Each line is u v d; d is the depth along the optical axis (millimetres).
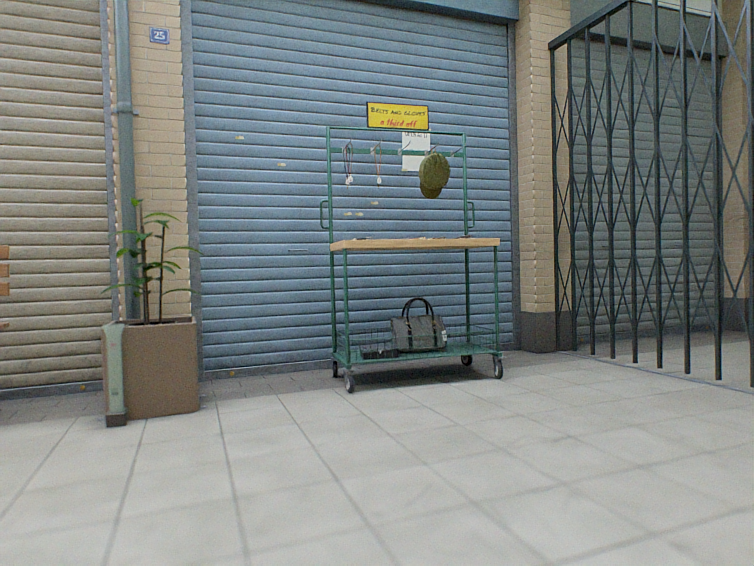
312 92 3194
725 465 1561
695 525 1214
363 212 3325
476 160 3622
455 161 3562
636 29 4038
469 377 2889
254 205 3078
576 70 3928
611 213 3138
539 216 3586
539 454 1693
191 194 2928
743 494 1366
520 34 3641
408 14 3419
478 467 1599
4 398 2626
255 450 1808
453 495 1408
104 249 2793
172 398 2279
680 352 3483
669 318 4318
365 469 1608
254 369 3075
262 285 3099
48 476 1623
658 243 2825
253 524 1279
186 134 2914
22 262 2659
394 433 1949
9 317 2648
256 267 3089
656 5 2795
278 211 3128
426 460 1669
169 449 1842
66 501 1439
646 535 1176
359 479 1533
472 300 3626
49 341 2707
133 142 2614
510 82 3690
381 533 1218
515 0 3630
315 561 1108
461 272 3594
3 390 2624
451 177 3557
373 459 1690
